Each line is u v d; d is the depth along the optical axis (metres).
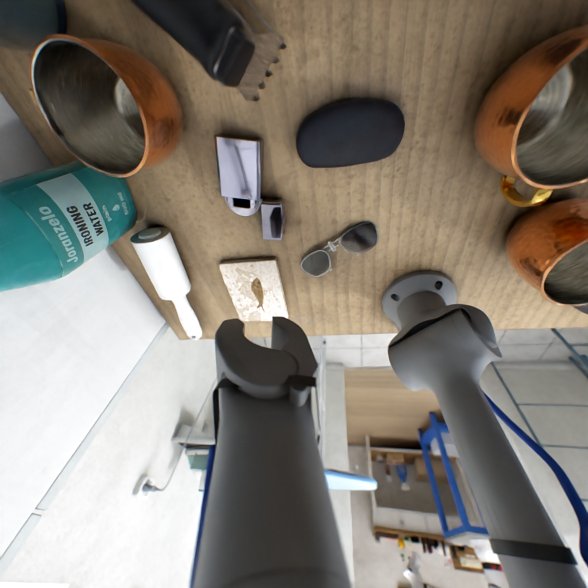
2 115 0.276
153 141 0.218
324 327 0.459
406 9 0.201
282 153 0.280
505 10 0.195
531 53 0.180
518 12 0.195
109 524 0.790
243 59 0.140
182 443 1.091
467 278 0.355
